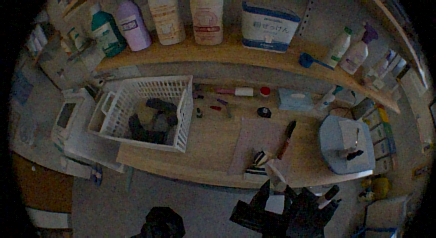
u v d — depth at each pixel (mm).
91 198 1080
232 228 478
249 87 725
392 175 726
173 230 428
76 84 821
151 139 536
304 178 546
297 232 90
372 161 459
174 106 660
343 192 1147
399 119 736
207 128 669
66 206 781
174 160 595
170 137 538
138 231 438
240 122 683
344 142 531
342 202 1084
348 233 821
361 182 1153
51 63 435
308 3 280
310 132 655
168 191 551
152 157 598
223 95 759
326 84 640
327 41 402
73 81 768
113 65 359
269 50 352
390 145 805
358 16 211
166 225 412
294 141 634
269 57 342
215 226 483
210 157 604
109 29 288
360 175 507
